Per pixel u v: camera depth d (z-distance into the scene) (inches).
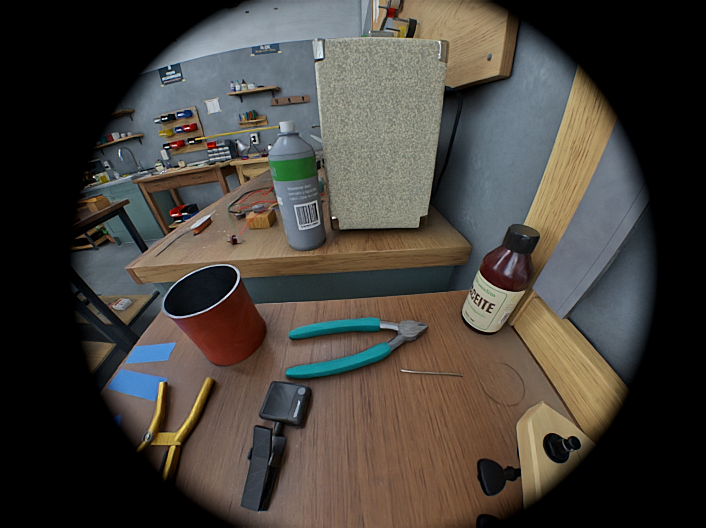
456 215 14.75
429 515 3.78
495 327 7.69
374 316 9.30
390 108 9.43
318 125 82.82
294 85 74.34
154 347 7.62
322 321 9.11
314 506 4.00
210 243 13.97
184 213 88.83
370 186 11.96
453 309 9.48
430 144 10.51
